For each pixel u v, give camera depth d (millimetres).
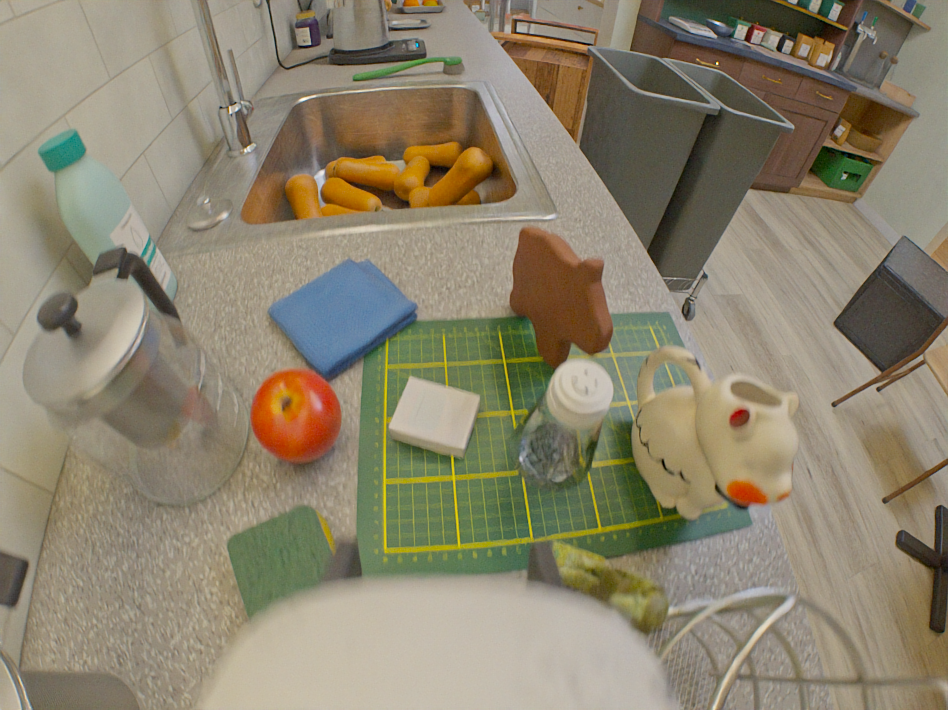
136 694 183
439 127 824
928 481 1181
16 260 229
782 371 1491
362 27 795
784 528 1112
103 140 324
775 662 213
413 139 837
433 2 1360
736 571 255
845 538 1076
